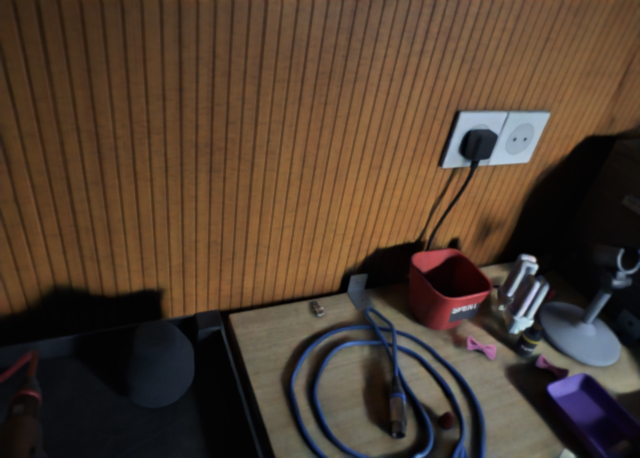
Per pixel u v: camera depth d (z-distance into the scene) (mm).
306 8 443
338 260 673
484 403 568
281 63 465
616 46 639
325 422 508
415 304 664
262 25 436
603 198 730
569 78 640
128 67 411
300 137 526
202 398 451
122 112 432
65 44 382
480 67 567
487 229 774
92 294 539
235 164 513
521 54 581
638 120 763
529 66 598
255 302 656
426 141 604
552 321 691
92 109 420
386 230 676
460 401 565
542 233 851
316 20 453
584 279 775
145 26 397
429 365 598
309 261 650
